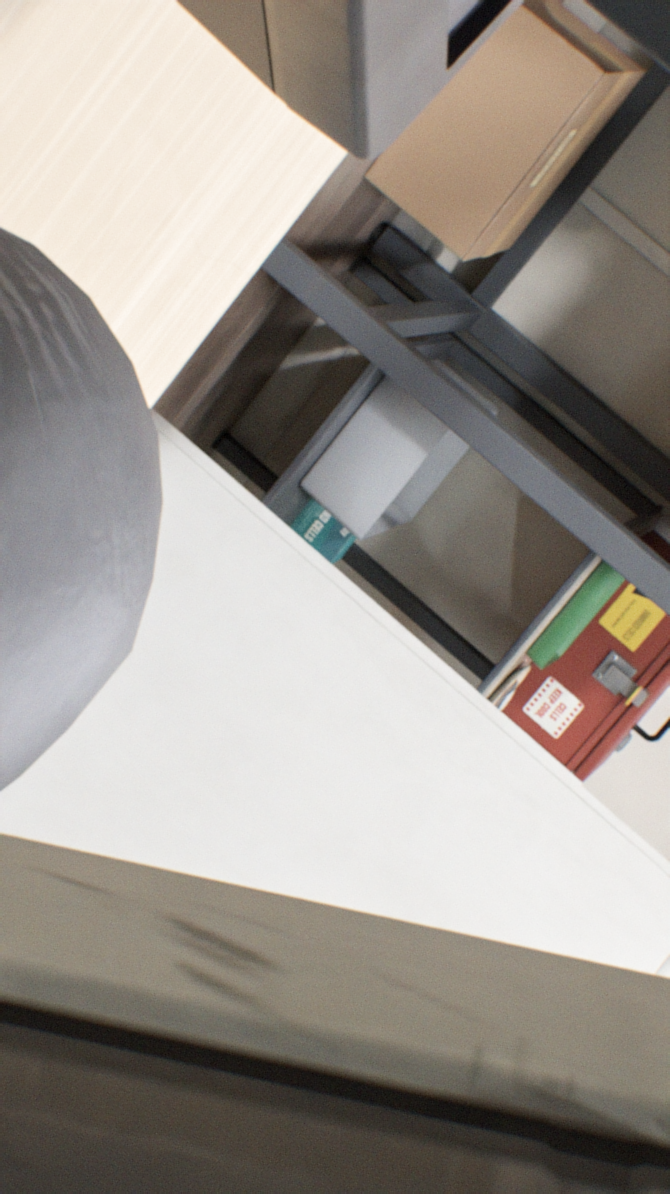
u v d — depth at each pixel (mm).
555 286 4039
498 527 4098
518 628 4107
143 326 326
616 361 4028
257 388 4129
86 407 83
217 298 344
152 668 1545
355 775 1566
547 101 3656
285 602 1638
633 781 4087
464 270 4071
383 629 1665
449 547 4120
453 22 220
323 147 335
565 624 3681
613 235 4010
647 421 4026
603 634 3858
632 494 3992
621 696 3861
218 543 1645
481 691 3699
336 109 213
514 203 3733
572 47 3634
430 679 1655
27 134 251
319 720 1583
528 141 3673
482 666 4075
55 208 271
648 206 3993
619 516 4051
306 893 1485
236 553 1647
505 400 4025
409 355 3416
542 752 1659
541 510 4079
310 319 4093
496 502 4095
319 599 1655
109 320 313
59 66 246
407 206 3737
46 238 276
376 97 210
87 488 82
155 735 1510
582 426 3970
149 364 340
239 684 1571
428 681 1653
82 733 1484
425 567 4133
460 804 1592
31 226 269
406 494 4034
